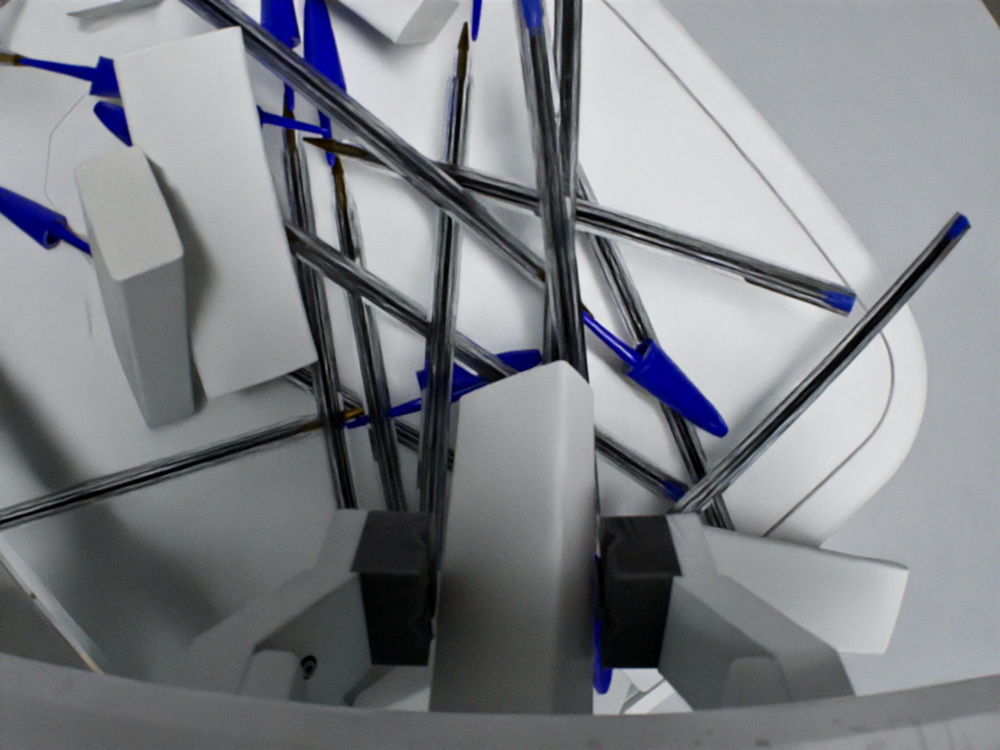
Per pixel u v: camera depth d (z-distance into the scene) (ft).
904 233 1.418
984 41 1.371
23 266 0.531
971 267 1.422
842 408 0.534
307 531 0.548
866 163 1.405
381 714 0.211
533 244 0.526
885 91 1.389
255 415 0.540
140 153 0.352
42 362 0.538
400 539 0.340
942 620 1.499
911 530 1.478
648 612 0.321
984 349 1.438
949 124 1.392
